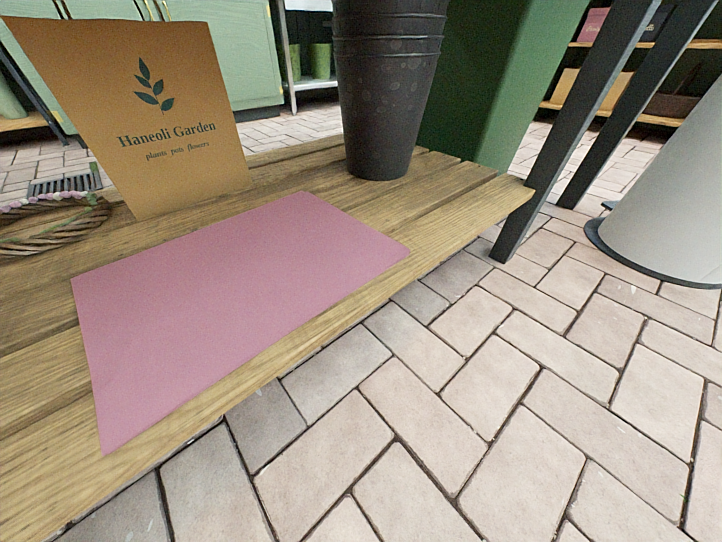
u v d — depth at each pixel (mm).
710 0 578
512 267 714
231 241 429
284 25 1710
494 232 842
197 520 343
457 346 534
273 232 448
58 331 318
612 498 358
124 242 437
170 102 432
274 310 320
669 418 432
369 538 330
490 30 610
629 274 692
